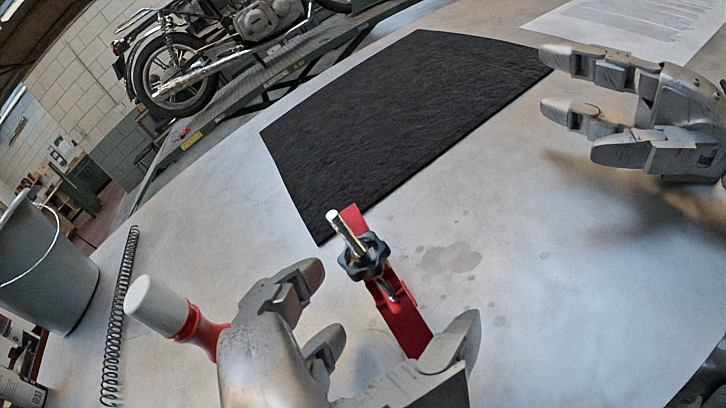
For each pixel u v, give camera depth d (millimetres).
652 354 140
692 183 185
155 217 625
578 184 247
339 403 114
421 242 288
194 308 183
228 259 400
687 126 143
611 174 235
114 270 570
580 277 200
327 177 410
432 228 292
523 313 205
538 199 259
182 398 280
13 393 328
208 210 517
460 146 346
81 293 518
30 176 5032
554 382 165
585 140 272
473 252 257
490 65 424
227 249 415
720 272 138
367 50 690
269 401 91
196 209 543
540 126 311
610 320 170
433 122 389
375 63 602
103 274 591
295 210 402
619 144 163
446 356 121
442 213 298
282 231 386
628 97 276
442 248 273
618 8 397
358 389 222
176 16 3153
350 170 398
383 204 341
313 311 289
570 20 429
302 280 200
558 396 158
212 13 1706
